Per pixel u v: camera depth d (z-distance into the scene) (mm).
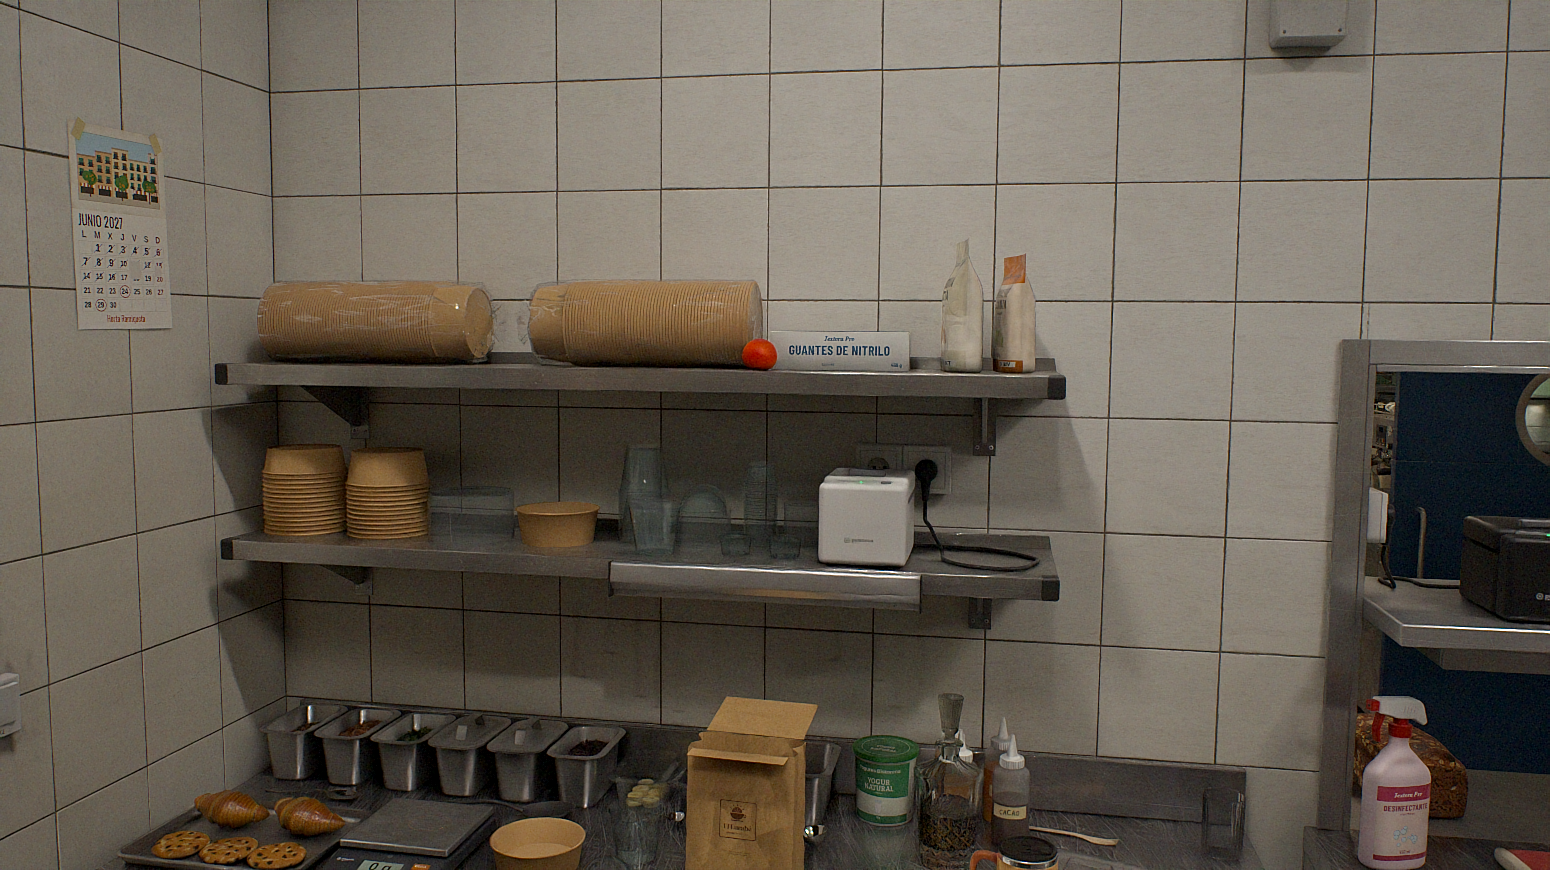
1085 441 2016
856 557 1846
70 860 1802
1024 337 1857
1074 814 2051
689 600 2178
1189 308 1965
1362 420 1916
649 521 2166
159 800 1998
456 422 2237
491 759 2162
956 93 2008
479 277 2203
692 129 2101
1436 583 2053
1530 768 3571
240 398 2192
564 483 2205
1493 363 1871
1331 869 1833
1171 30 1933
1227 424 1970
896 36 2019
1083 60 1964
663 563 1886
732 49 2075
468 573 2259
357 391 2255
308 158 2250
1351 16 1879
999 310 1906
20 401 1690
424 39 2184
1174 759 2033
